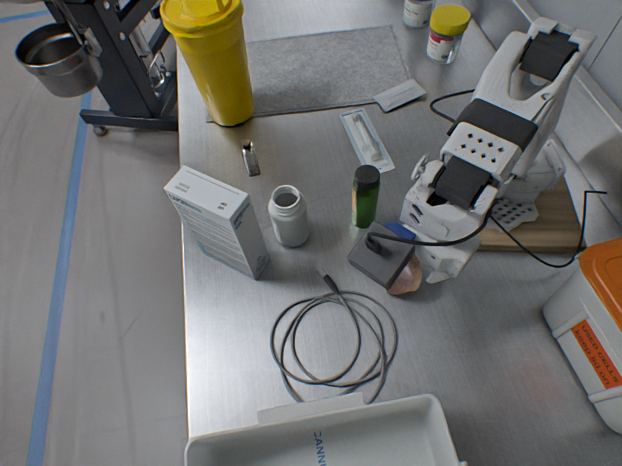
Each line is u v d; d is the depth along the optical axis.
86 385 1.355
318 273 0.524
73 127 2.007
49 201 1.775
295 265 0.532
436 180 0.317
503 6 0.677
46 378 1.375
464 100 0.666
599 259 0.374
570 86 0.564
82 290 1.539
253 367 0.469
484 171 0.305
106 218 1.705
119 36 1.513
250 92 0.646
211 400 0.453
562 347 0.449
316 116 0.671
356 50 0.748
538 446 0.408
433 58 0.712
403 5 0.815
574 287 0.400
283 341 0.478
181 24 0.505
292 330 0.485
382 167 0.604
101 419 1.296
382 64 0.723
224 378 0.465
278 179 0.608
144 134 1.947
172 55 2.251
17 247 1.661
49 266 1.604
